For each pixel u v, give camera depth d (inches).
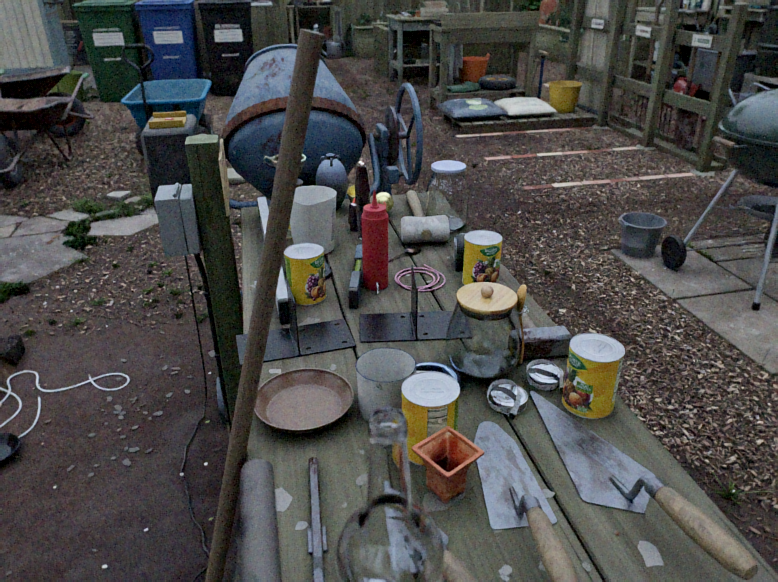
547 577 26.59
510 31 235.77
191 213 59.82
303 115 25.40
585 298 112.31
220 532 34.82
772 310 108.01
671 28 184.74
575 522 29.19
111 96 275.78
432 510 29.87
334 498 30.61
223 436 80.47
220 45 275.47
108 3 260.12
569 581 23.53
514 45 253.92
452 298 48.73
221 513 34.25
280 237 27.59
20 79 200.92
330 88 75.86
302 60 24.44
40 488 72.76
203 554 64.46
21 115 167.49
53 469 75.46
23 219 149.65
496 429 34.77
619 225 144.42
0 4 288.56
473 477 31.79
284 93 73.13
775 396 87.46
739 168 107.14
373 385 33.95
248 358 30.12
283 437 34.58
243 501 20.45
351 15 414.88
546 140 211.55
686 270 122.29
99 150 204.91
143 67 171.08
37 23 295.11
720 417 83.49
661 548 27.86
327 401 37.12
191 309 110.45
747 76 250.25
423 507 30.04
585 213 151.15
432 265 54.08
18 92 204.12
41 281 121.39
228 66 280.50
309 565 27.21
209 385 90.23
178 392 88.83
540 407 36.43
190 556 64.24
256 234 60.60
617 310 109.19
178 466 75.75
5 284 118.02
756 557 27.40
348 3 410.84
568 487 31.13
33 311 110.21
